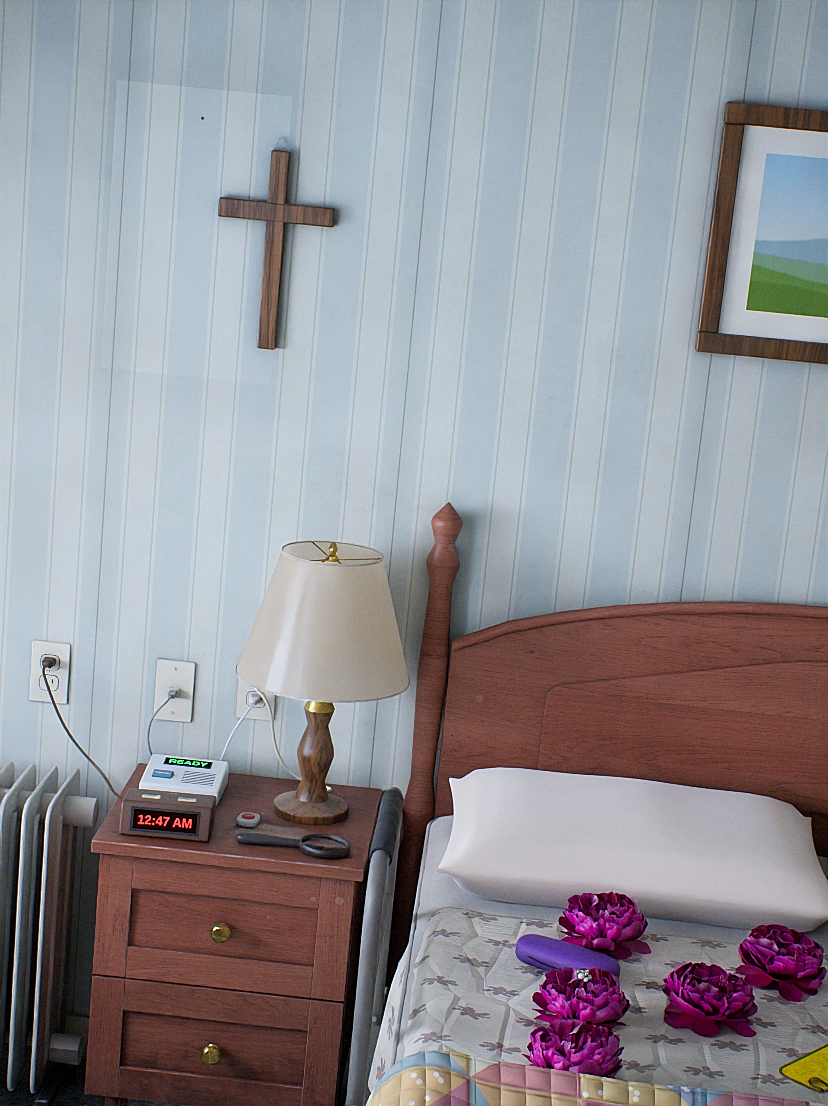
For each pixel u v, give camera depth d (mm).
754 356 3499
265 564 3654
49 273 3566
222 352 3577
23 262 3564
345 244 3523
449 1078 2526
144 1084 3447
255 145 3496
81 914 3822
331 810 3525
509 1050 2735
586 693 3606
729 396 3538
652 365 3535
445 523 3545
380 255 3523
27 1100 3703
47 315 3582
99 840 3347
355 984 3707
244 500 3631
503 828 3246
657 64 3426
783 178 3443
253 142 3495
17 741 3756
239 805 3565
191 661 3702
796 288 3481
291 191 3509
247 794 3623
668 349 3527
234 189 3514
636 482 3581
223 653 3695
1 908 3512
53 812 3468
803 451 3551
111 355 3590
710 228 3462
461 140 3473
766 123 3414
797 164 3437
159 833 3375
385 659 3421
